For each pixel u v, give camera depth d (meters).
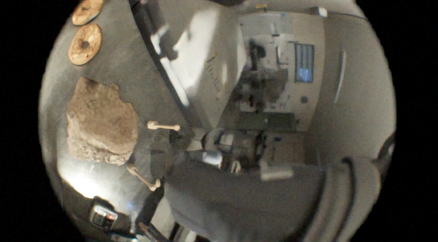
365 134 0.554
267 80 3.122
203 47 0.439
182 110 0.536
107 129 0.135
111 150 0.138
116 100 0.157
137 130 0.213
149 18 0.237
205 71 0.468
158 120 0.283
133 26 0.162
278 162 3.984
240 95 3.287
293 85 2.855
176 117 0.346
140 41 0.197
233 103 3.532
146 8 0.207
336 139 1.524
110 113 0.143
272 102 3.530
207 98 0.495
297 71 2.556
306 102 2.978
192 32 0.360
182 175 0.051
